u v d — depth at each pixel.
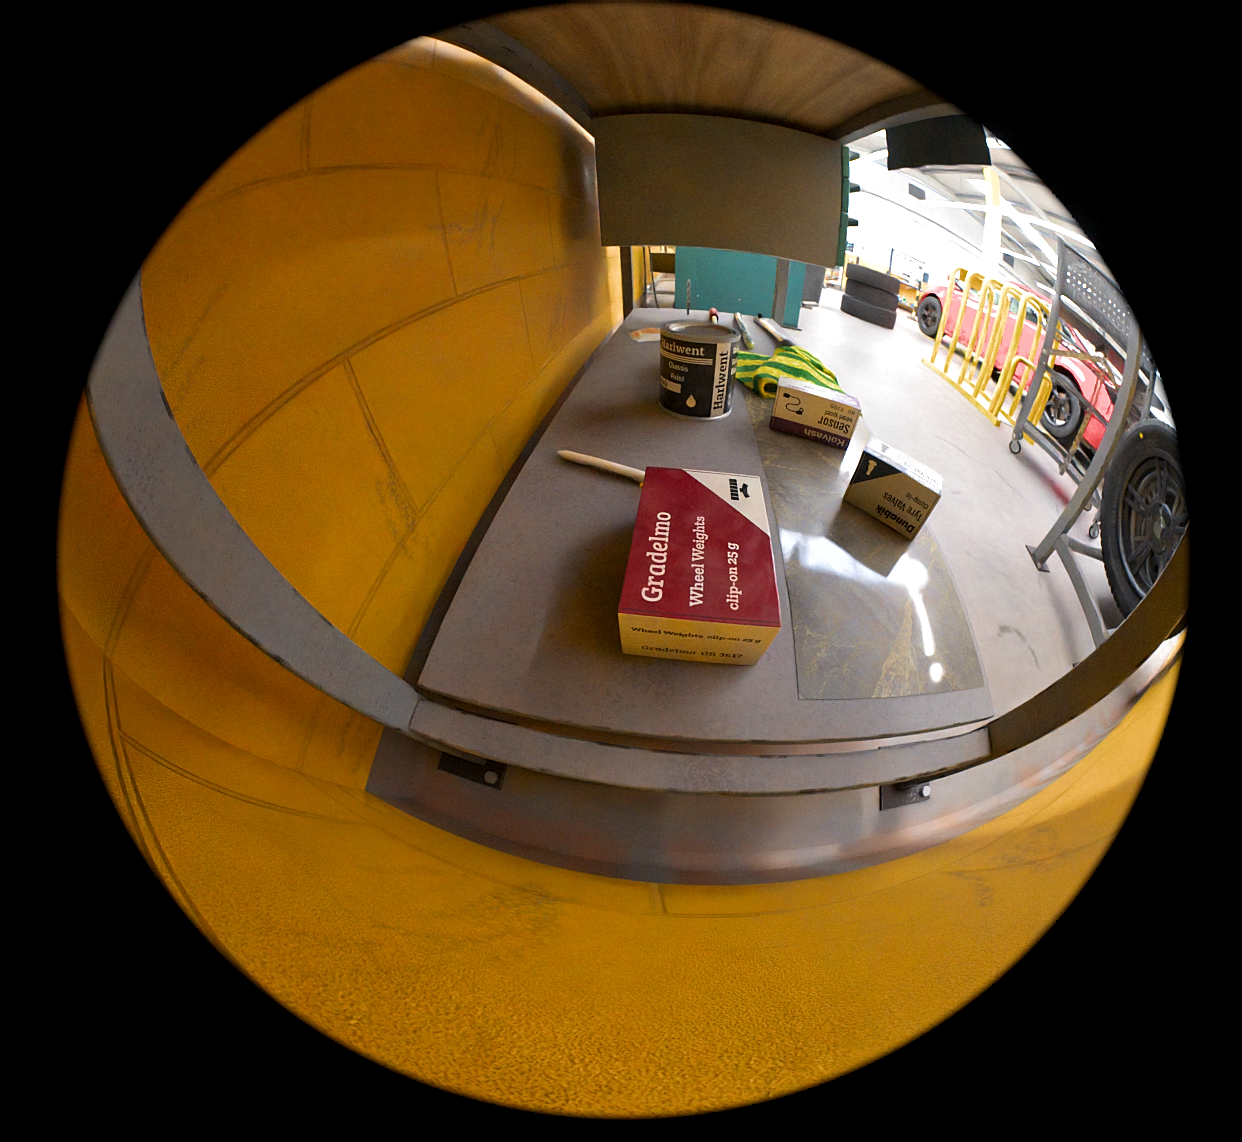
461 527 0.447
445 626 0.274
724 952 0.076
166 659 0.070
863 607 0.265
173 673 0.073
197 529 0.069
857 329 2.003
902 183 2.891
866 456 0.303
